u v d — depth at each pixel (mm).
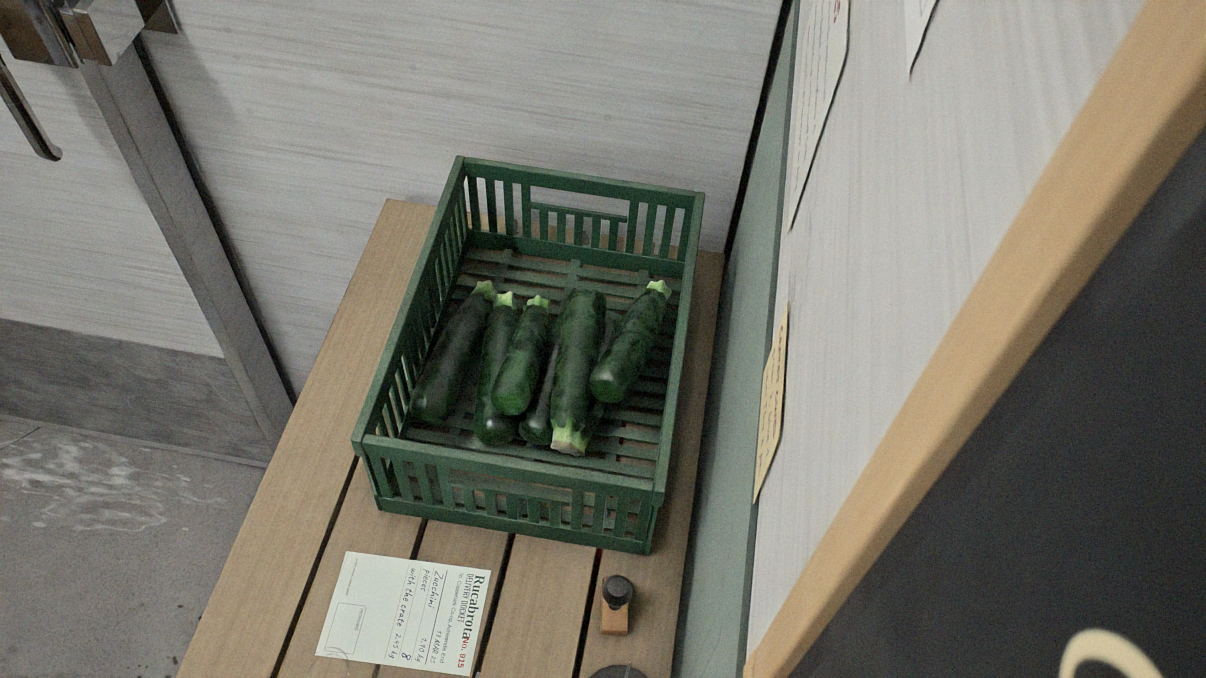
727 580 630
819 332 435
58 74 1058
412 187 1234
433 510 923
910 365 269
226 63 1112
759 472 543
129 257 1333
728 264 1249
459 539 933
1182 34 103
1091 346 123
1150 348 108
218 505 1817
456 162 1036
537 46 1014
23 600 1688
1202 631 89
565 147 1128
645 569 924
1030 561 130
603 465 982
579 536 918
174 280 1361
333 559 913
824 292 440
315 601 888
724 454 817
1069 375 128
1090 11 183
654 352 1072
